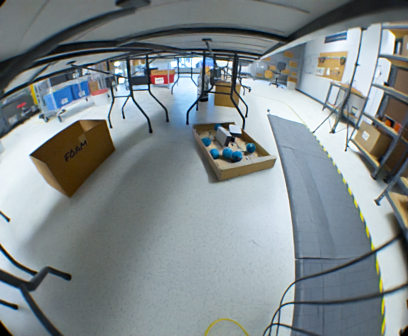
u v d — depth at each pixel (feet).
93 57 1.990
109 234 1.585
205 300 1.105
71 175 1.936
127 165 2.745
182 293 1.153
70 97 5.403
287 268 1.344
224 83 5.598
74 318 0.570
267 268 1.378
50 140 2.036
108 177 2.434
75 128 2.718
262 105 7.042
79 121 2.787
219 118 4.929
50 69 1.348
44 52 0.183
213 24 0.973
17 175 2.007
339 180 2.612
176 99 6.937
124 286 1.104
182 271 1.357
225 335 0.782
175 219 1.907
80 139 2.055
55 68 1.438
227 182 2.527
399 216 1.139
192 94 7.983
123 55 2.568
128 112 5.394
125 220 1.799
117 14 0.367
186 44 2.347
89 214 1.759
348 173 2.867
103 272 1.167
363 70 5.205
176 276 1.303
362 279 0.879
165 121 4.555
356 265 1.091
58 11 0.191
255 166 2.651
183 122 4.512
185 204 2.121
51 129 4.491
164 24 0.961
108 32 0.841
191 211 2.030
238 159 2.852
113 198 2.073
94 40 0.936
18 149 3.106
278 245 1.610
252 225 1.871
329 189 2.388
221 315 0.969
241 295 1.143
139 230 1.713
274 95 10.462
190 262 1.452
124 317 0.815
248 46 1.992
